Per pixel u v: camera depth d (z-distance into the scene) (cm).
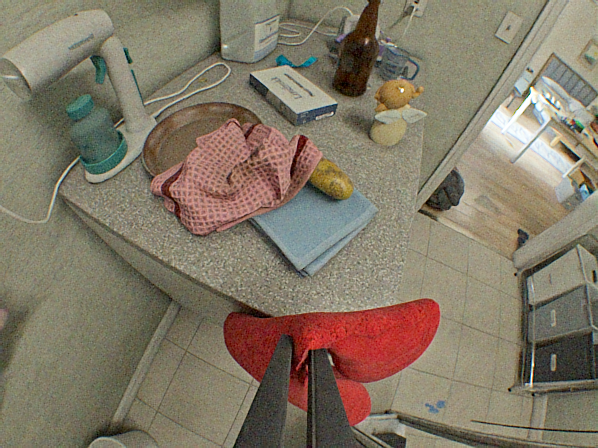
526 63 60.0
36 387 33.5
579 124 155.6
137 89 32.4
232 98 47.2
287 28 75.4
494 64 67.9
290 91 45.7
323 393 7.7
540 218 186.3
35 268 32.3
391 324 11.3
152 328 89.7
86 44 18.4
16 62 11.7
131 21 31.1
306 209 34.0
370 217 35.9
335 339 10.0
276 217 32.7
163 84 49.2
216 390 94.3
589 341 69.8
